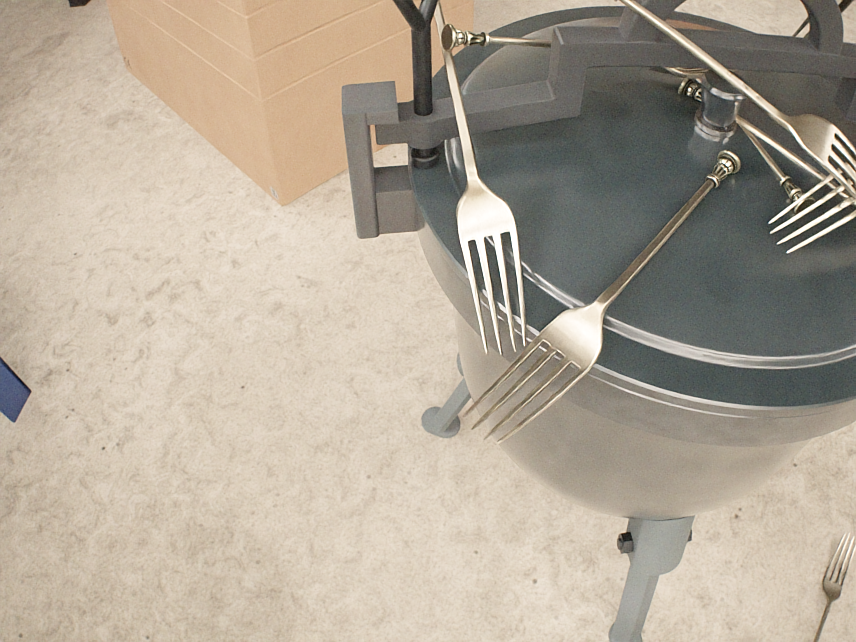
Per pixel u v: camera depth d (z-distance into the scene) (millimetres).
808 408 253
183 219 831
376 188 335
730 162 301
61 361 709
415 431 664
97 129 949
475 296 285
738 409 254
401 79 845
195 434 660
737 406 254
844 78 312
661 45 283
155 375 700
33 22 1182
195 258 793
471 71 378
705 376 261
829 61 291
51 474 630
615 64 290
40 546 585
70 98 1004
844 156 269
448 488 629
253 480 633
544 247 292
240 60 700
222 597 566
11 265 794
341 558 590
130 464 640
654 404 268
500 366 354
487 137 332
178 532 601
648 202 300
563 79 295
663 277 279
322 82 761
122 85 1015
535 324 276
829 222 295
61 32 1143
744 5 1173
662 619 552
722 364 264
